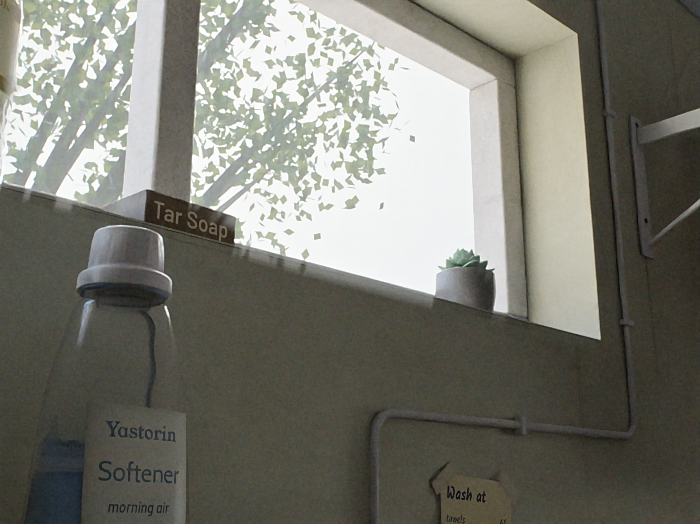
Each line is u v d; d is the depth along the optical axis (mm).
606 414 1058
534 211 1190
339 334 782
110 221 644
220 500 663
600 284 1109
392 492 788
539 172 1196
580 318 1108
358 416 778
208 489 657
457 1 1124
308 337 756
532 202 1195
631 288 1163
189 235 690
